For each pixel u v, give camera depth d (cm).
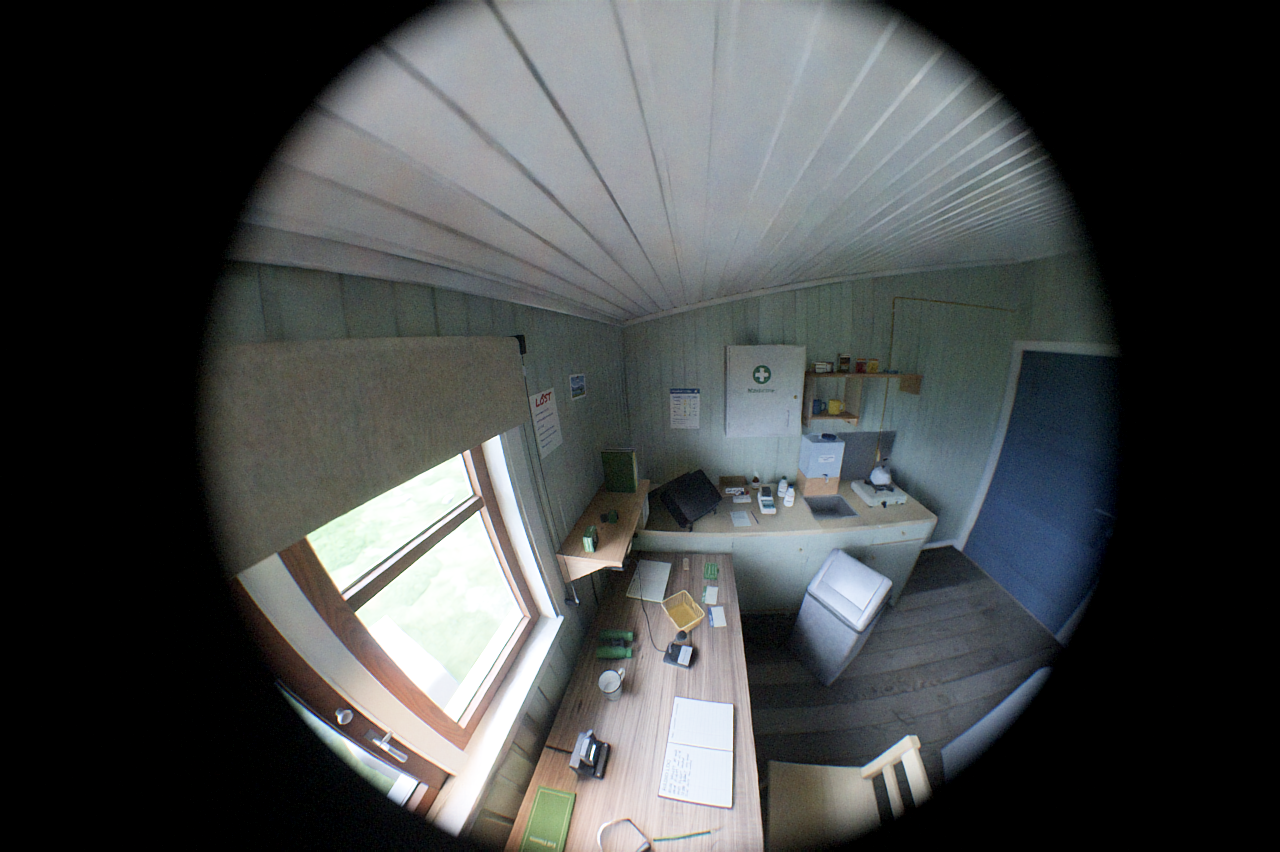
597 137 24.2
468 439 44.0
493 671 54.6
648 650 89.4
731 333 168.1
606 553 83.6
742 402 160.9
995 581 132.5
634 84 18.1
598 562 80.8
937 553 179.6
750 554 146.0
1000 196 39.2
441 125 15.8
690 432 189.8
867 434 171.0
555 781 44.4
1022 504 122.6
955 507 175.1
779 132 26.9
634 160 29.8
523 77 14.4
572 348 102.6
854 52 14.0
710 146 30.0
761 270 109.6
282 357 15.9
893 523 127.3
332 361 21.2
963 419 155.8
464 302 49.0
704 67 16.8
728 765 48.3
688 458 196.0
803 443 175.4
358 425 24.5
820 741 81.5
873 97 19.4
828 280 148.4
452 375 40.3
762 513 156.5
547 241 47.6
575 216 41.8
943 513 177.9
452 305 45.3
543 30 10.9
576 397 105.5
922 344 148.8
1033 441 118.1
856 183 41.7
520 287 65.9
